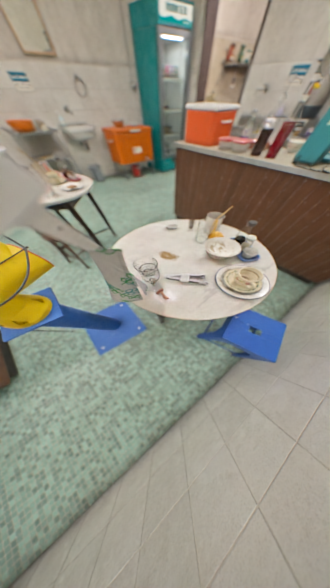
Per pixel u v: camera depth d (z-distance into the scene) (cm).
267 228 122.3
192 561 30.1
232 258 58.0
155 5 153.3
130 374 92.0
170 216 207.3
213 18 171.7
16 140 197.8
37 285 133.4
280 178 93.2
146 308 44.6
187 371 93.1
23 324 39.0
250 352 64.1
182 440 63.4
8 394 85.7
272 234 123.0
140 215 208.6
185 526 36.0
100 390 87.0
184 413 81.0
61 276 140.0
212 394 80.4
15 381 89.5
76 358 97.3
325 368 50.7
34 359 96.9
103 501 60.4
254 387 64.5
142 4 159.2
